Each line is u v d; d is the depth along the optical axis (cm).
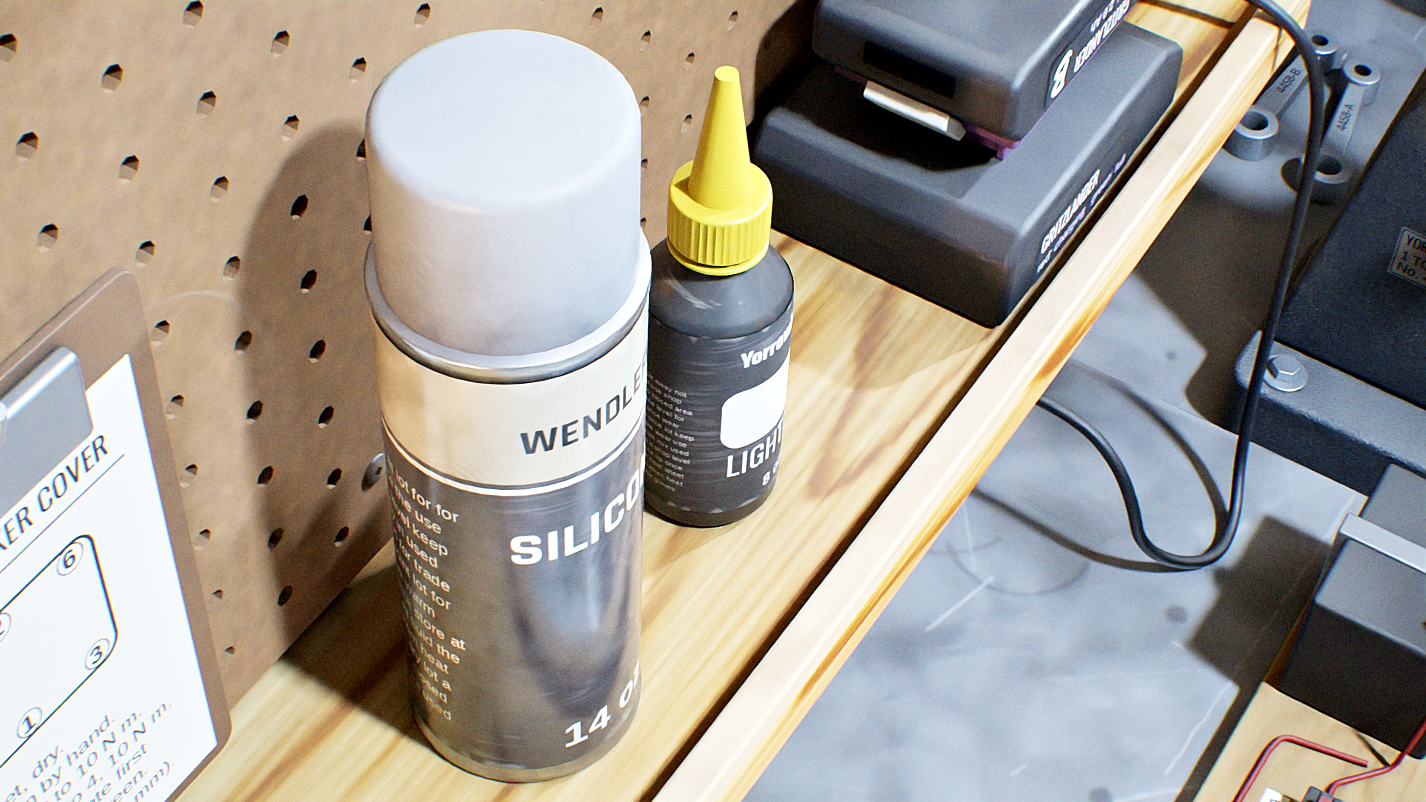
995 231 73.1
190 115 49.4
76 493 48.8
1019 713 93.5
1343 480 112.2
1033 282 75.8
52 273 47.4
